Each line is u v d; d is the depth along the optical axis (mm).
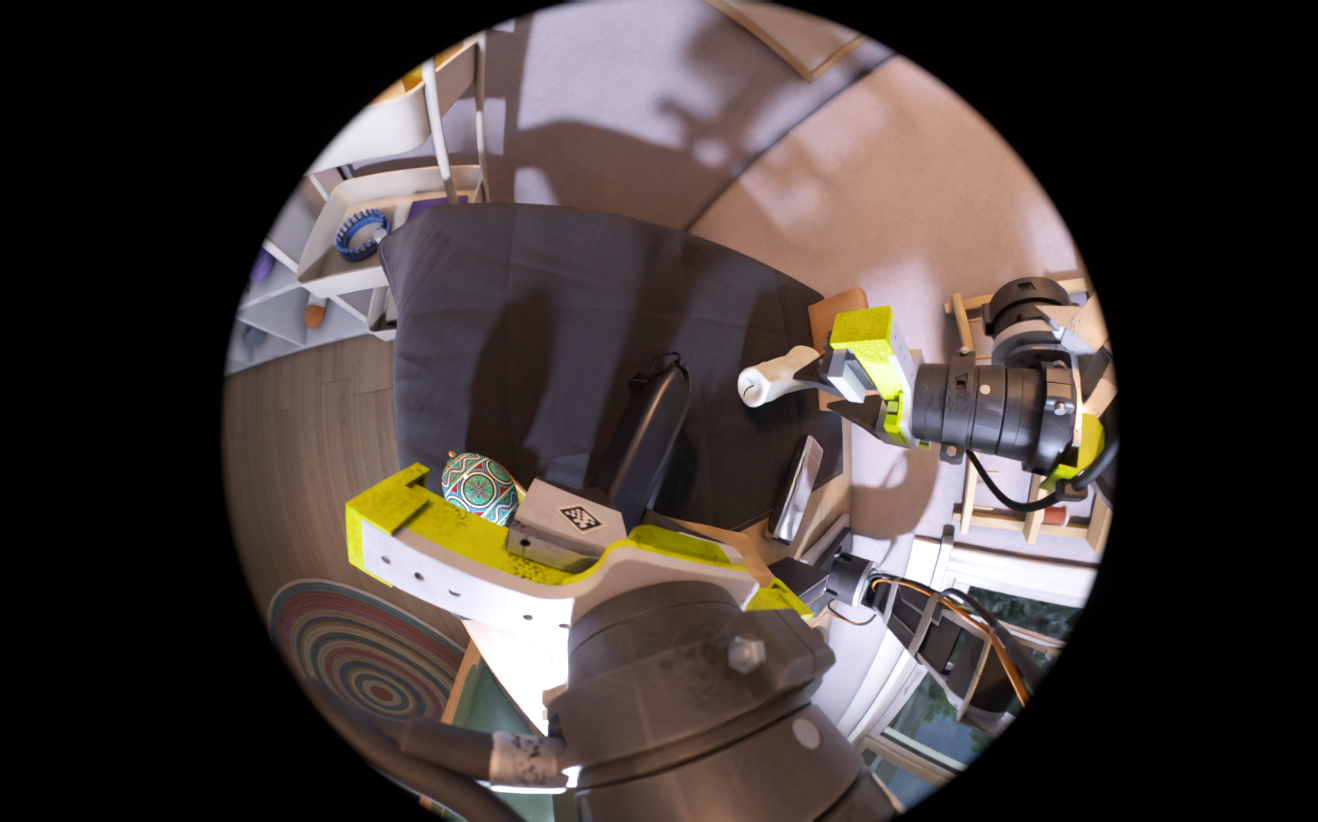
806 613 93
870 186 253
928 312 261
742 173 502
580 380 185
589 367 188
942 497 279
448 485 104
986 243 130
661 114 303
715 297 252
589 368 188
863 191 270
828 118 227
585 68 153
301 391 309
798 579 254
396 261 117
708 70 179
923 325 276
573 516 72
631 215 690
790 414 316
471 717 145
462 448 140
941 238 193
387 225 217
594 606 51
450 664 545
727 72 181
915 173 169
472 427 144
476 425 145
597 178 495
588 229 177
